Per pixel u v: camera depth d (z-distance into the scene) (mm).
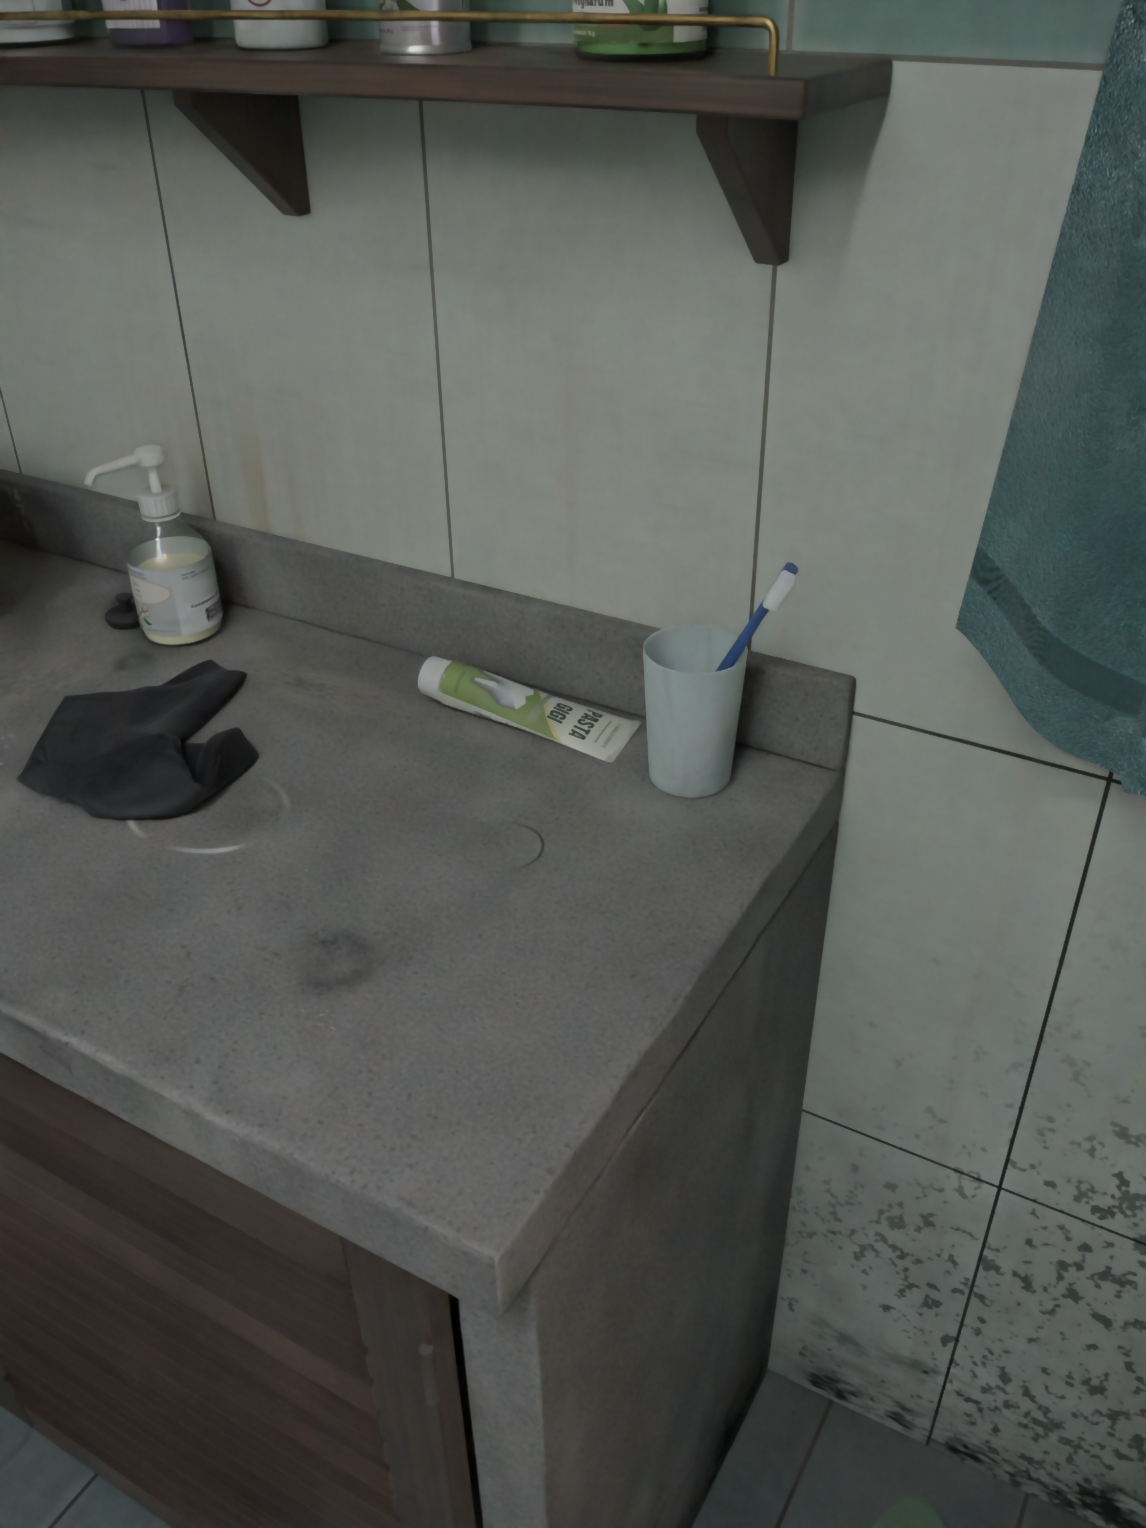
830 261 733
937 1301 1129
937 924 927
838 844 936
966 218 685
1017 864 868
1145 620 700
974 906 903
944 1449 1232
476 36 772
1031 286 685
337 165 866
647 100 610
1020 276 686
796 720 880
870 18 660
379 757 909
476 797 866
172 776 849
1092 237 615
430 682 951
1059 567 694
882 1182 1089
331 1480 827
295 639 1061
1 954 738
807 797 861
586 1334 716
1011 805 848
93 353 1077
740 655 841
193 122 801
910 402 750
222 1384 846
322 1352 731
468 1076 656
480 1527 1057
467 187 826
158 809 841
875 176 698
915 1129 1039
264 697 982
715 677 804
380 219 871
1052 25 620
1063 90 632
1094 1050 911
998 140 658
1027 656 730
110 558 1172
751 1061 883
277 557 1060
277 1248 693
